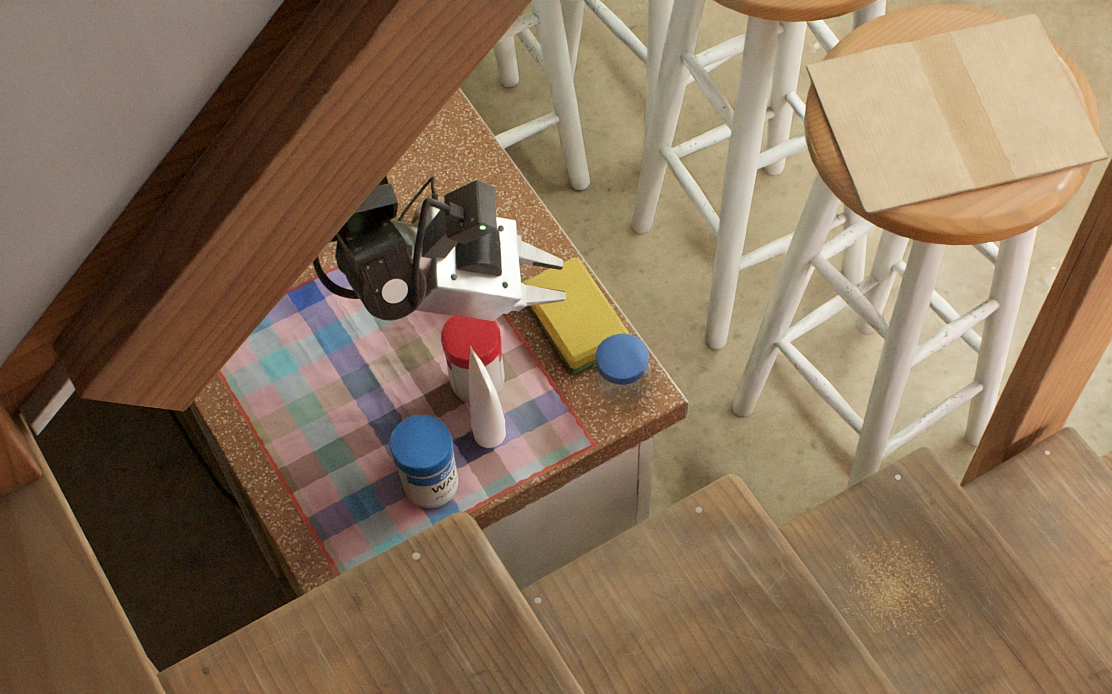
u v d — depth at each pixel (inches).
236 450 62.94
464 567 42.10
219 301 31.30
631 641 49.25
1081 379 68.01
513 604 41.61
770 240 102.51
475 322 61.07
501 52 104.68
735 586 50.06
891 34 72.33
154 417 96.99
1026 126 69.64
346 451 62.81
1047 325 62.78
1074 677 56.65
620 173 105.08
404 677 40.72
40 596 33.56
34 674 32.77
